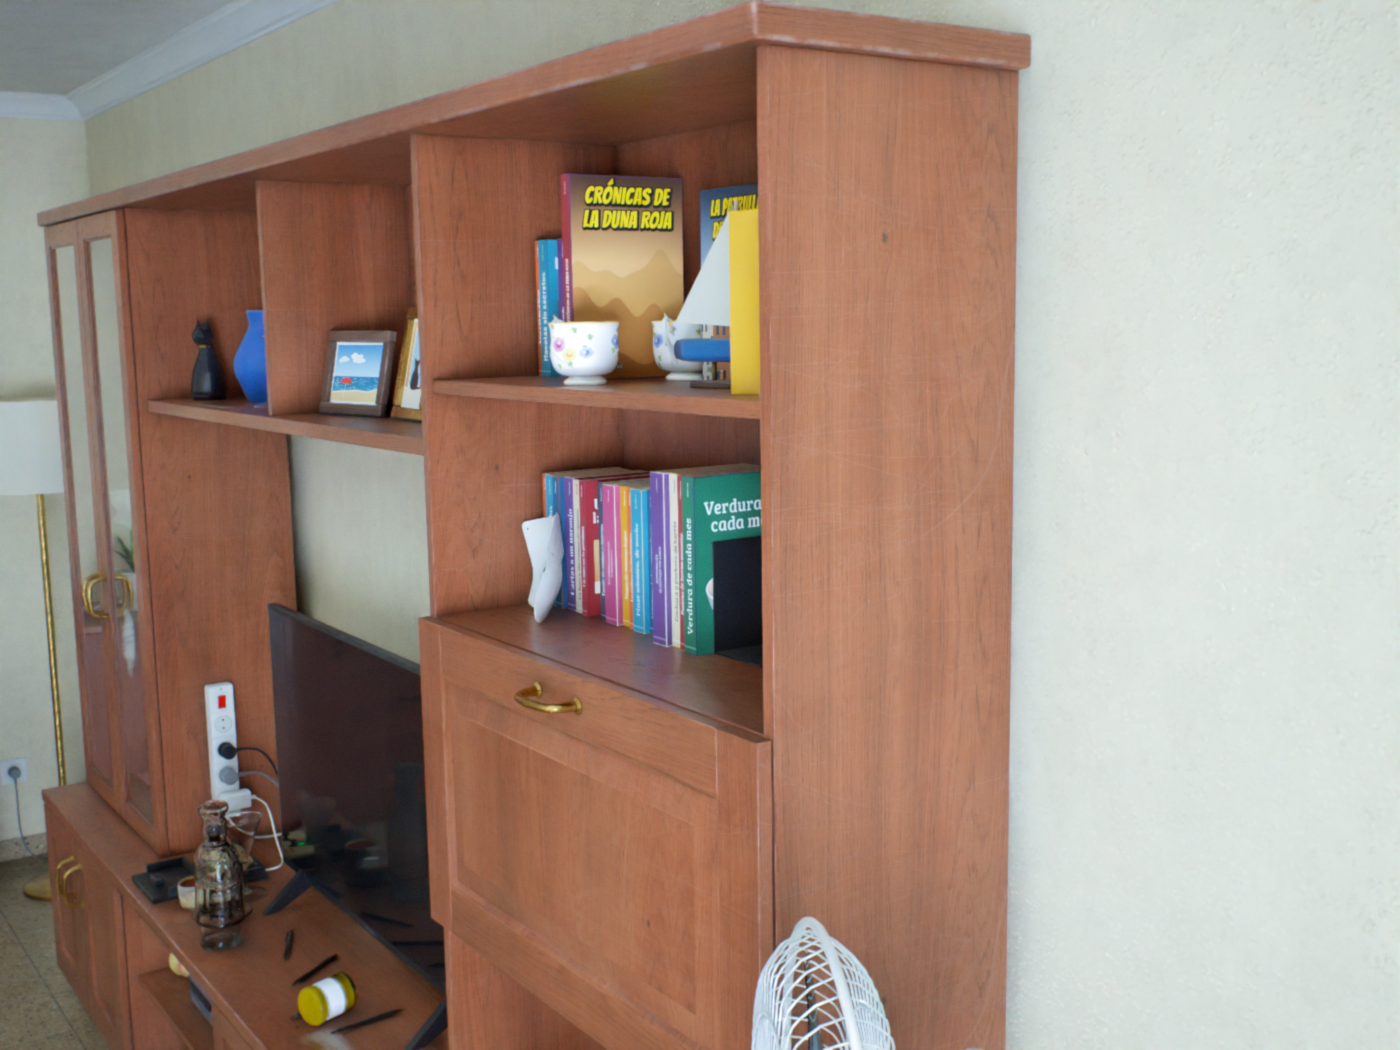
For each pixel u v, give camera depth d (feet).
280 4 10.941
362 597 10.952
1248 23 4.588
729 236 5.175
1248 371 4.704
